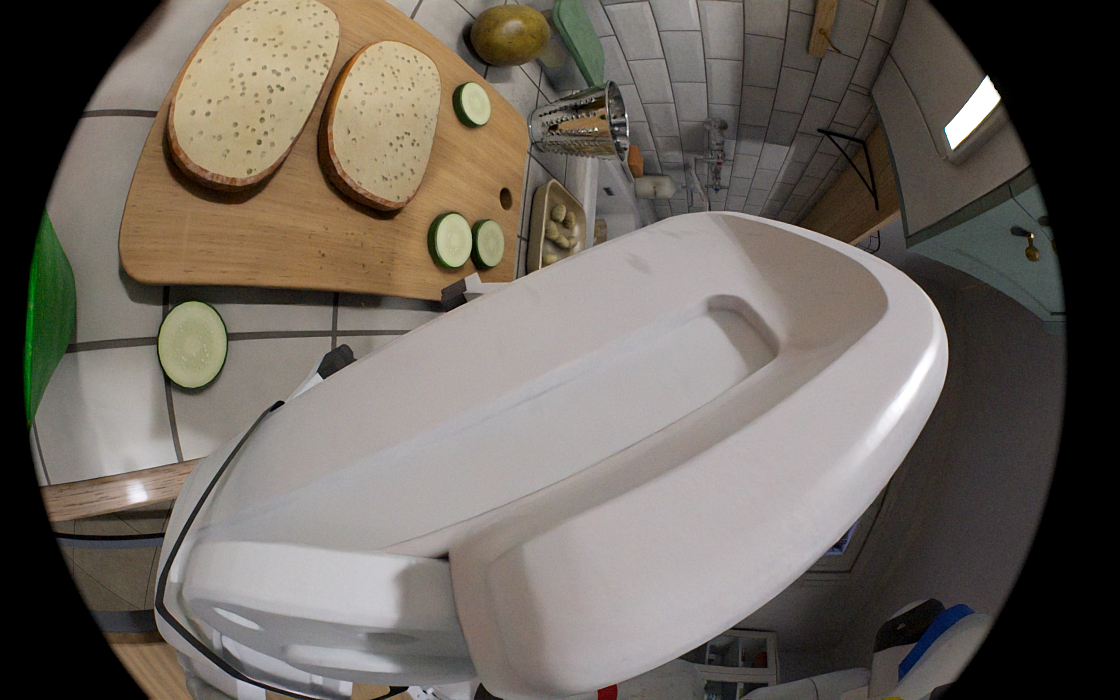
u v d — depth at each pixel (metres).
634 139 0.732
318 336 0.164
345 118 0.118
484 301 0.067
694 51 0.360
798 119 0.435
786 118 0.450
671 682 0.247
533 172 0.359
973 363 0.613
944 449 0.792
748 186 0.838
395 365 0.060
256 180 0.089
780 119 0.463
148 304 0.065
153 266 0.058
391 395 0.052
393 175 0.158
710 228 0.060
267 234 0.110
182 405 0.087
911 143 0.180
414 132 0.162
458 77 0.194
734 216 0.057
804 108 0.392
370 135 0.136
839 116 0.351
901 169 0.234
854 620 0.992
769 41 0.263
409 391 0.051
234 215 0.091
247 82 0.062
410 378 0.054
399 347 0.065
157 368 0.073
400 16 0.124
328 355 0.109
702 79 0.433
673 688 0.235
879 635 0.117
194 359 0.089
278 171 0.105
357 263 0.164
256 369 0.128
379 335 0.207
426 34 0.150
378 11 0.108
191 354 0.087
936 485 0.788
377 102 0.131
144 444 0.063
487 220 0.256
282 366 0.143
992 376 0.429
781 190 0.785
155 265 0.059
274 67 0.069
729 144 0.640
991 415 0.406
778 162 0.638
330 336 0.172
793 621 1.245
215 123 0.058
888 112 0.206
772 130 0.514
